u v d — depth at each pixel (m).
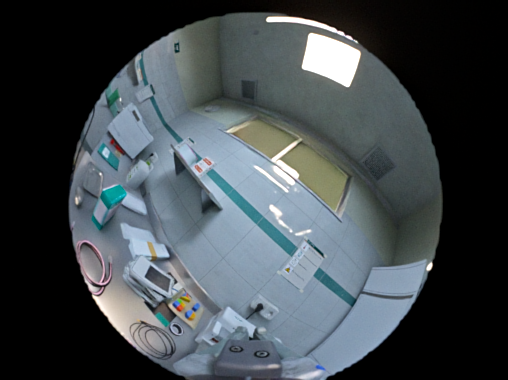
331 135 1.035
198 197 0.717
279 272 0.552
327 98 0.718
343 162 0.965
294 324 0.401
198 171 0.666
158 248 0.450
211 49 0.540
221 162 0.849
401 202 0.587
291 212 0.704
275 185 0.781
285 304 0.470
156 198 0.695
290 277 0.540
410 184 0.377
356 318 0.256
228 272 0.542
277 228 0.658
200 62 0.711
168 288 0.248
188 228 0.627
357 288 0.464
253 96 1.300
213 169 0.818
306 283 0.522
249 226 0.656
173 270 0.474
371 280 0.411
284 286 0.519
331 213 0.713
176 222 0.635
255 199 0.730
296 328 0.384
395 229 0.653
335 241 0.629
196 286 0.467
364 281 0.478
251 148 0.920
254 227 0.655
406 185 0.445
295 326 0.393
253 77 1.015
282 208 0.712
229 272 0.542
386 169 0.641
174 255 0.525
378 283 0.324
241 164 0.846
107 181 0.249
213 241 0.608
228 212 0.685
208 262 0.556
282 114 1.299
